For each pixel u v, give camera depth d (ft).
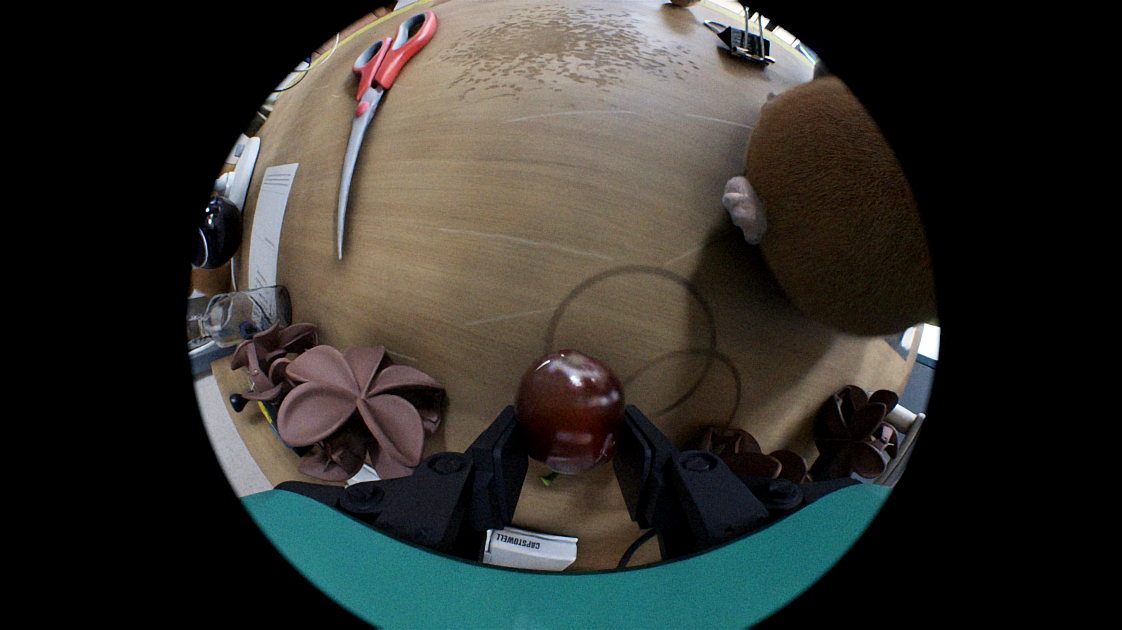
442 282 0.267
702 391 0.274
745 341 0.253
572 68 0.182
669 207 0.226
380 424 0.171
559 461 0.186
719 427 0.286
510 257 0.254
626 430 0.216
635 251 0.242
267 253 0.290
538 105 0.204
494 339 0.279
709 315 0.250
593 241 0.243
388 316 0.286
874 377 0.232
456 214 0.246
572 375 0.183
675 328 0.258
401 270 0.268
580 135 0.213
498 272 0.259
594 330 0.266
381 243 0.261
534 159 0.225
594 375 0.191
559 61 0.179
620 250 0.243
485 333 0.278
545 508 0.360
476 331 0.278
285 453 0.388
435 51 0.166
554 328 0.269
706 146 0.199
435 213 0.247
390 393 0.236
